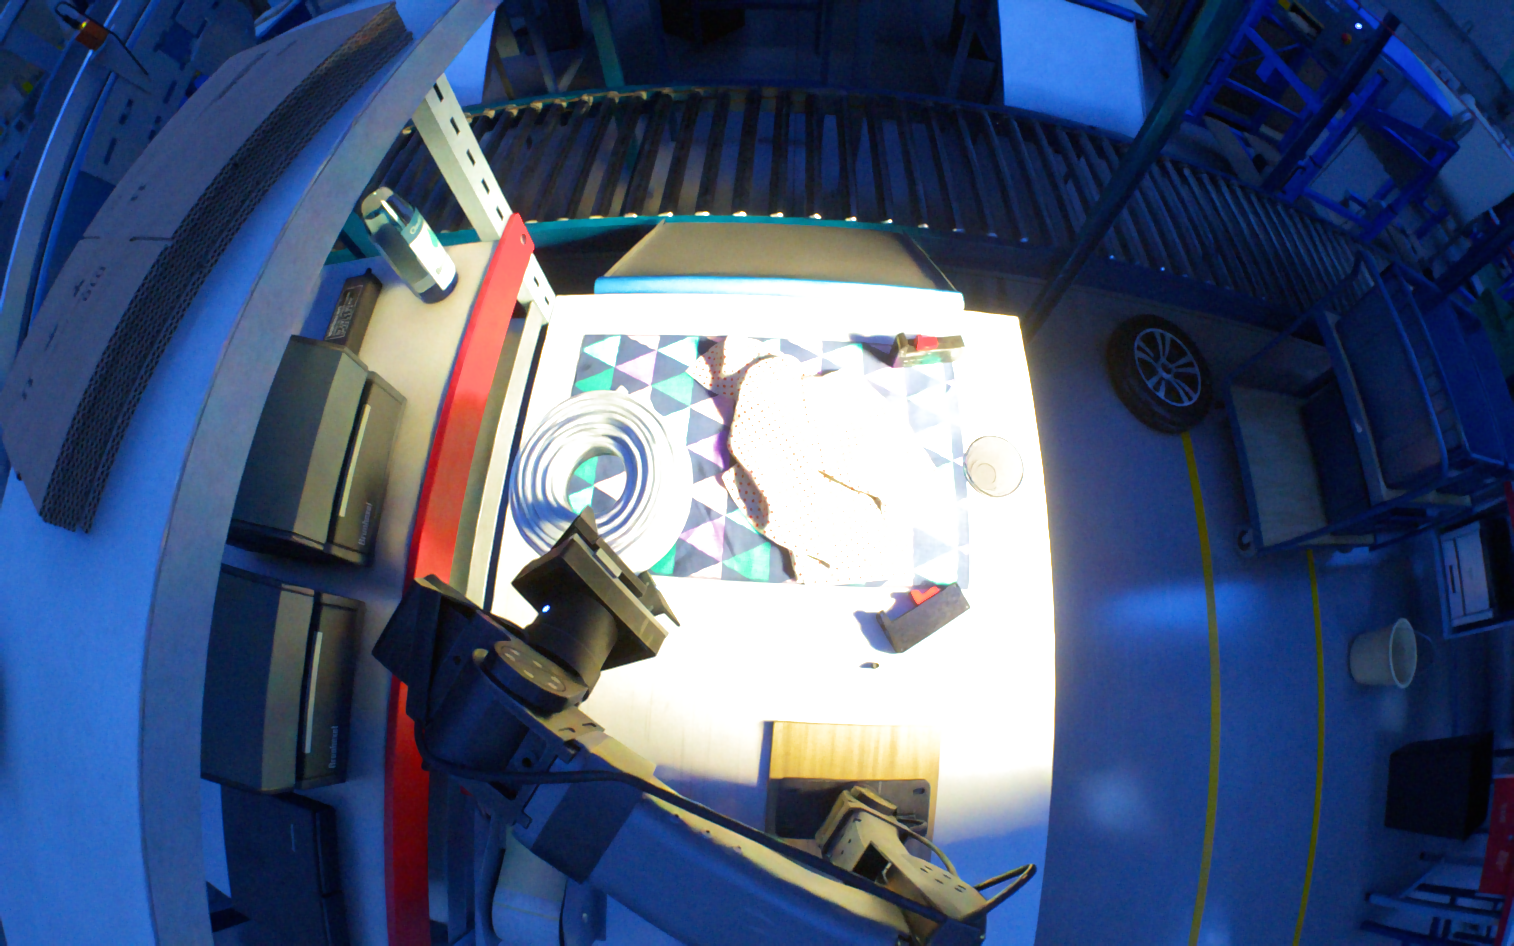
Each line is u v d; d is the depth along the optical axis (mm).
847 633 667
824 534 693
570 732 223
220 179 158
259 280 171
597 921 538
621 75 1568
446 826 527
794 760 607
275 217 181
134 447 142
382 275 633
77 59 256
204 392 149
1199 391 1665
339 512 441
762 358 781
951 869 309
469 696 210
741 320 820
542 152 1510
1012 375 785
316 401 415
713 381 778
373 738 437
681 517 485
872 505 717
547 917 450
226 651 318
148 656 116
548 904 462
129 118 295
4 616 110
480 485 723
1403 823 966
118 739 101
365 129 216
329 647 419
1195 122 2217
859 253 1103
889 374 785
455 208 1410
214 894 1008
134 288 134
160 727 115
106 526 130
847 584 686
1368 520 1174
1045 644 653
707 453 748
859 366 789
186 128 188
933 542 702
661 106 1534
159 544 128
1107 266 1347
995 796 590
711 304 831
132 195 170
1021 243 1326
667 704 640
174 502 136
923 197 1374
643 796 205
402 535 509
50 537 128
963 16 2283
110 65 226
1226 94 2317
